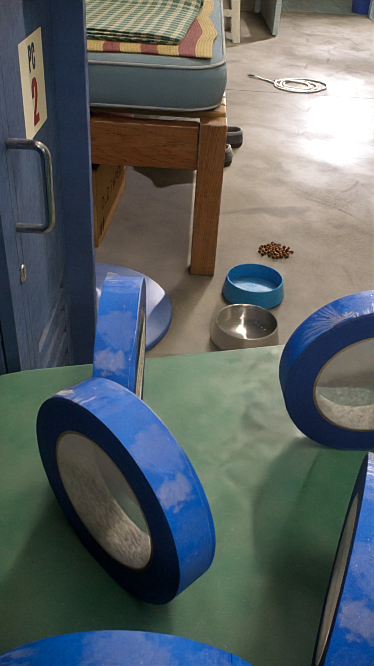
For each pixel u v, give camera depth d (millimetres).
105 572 361
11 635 329
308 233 1673
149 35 1308
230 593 354
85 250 840
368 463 283
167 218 1703
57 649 209
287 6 4528
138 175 1929
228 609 347
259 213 1756
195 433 454
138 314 368
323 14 4338
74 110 732
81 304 892
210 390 493
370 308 382
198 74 1228
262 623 341
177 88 1235
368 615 238
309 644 333
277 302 1379
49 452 355
